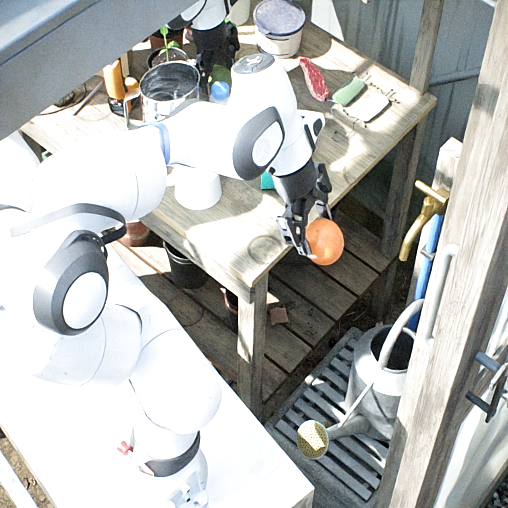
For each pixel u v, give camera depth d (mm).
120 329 1322
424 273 2135
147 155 1243
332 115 2117
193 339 2338
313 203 1628
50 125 2034
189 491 1654
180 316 2376
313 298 2439
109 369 1307
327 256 1648
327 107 2132
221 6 1931
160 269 2459
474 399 1318
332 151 2050
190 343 1452
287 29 2166
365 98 2159
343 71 2209
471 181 1210
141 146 1244
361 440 2228
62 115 2055
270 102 1432
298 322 2391
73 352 1241
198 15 1917
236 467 1754
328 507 2233
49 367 1228
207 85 2060
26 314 1162
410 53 2413
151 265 2472
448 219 1277
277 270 2485
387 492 1810
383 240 2511
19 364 1225
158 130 1408
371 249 2551
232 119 1407
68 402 1809
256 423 1812
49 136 2066
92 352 1267
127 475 1628
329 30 2772
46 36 291
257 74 1411
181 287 2430
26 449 1745
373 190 2809
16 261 1145
